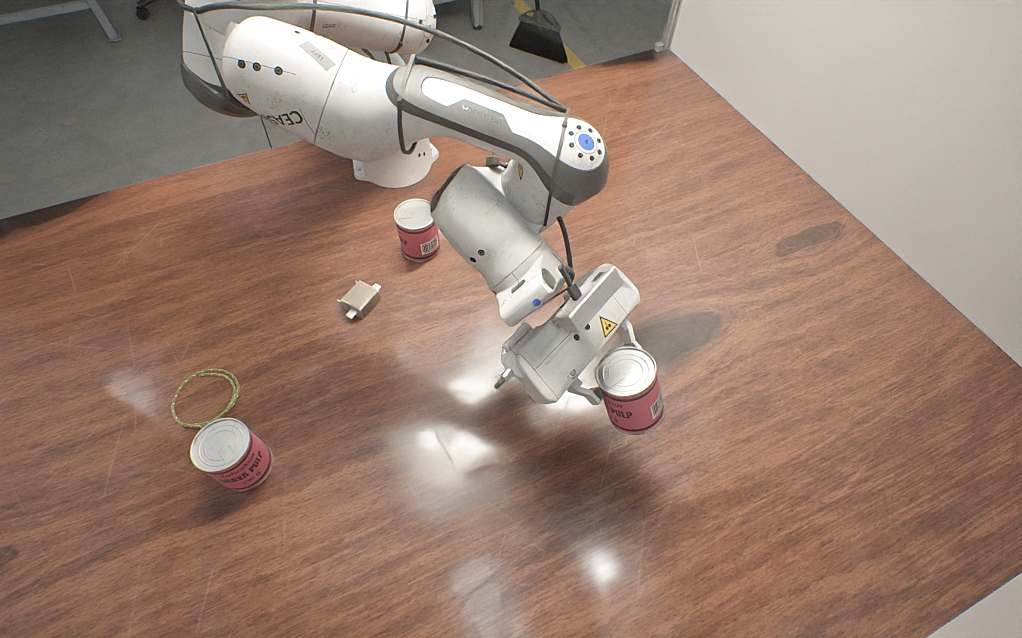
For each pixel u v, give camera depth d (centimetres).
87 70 264.3
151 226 105.8
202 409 84.7
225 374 88.1
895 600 71.2
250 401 85.5
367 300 93.2
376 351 91.0
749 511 77.3
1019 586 68.7
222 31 57.9
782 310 97.0
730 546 74.7
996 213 86.7
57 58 269.6
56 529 74.5
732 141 122.9
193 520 75.4
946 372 90.4
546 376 62.5
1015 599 65.2
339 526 75.3
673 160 119.0
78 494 77.2
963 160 88.4
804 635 68.8
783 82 114.8
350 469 79.8
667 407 86.1
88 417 83.6
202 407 84.9
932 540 75.5
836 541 75.2
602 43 285.0
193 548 73.4
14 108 247.1
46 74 262.0
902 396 87.8
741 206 111.4
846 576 72.8
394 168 109.7
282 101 55.3
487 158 65.7
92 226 105.5
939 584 72.4
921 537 75.7
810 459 81.7
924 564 73.8
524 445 82.2
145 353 90.1
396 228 106.5
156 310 94.9
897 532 76.0
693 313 96.3
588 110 128.4
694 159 119.3
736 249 104.9
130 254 101.8
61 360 89.1
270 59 53.6
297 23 72.8
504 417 84.7
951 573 73.2
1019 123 79.9
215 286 98.0
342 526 75.3
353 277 99.6
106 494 77.2
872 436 83.9
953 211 92.6
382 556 73.2
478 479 79.3
